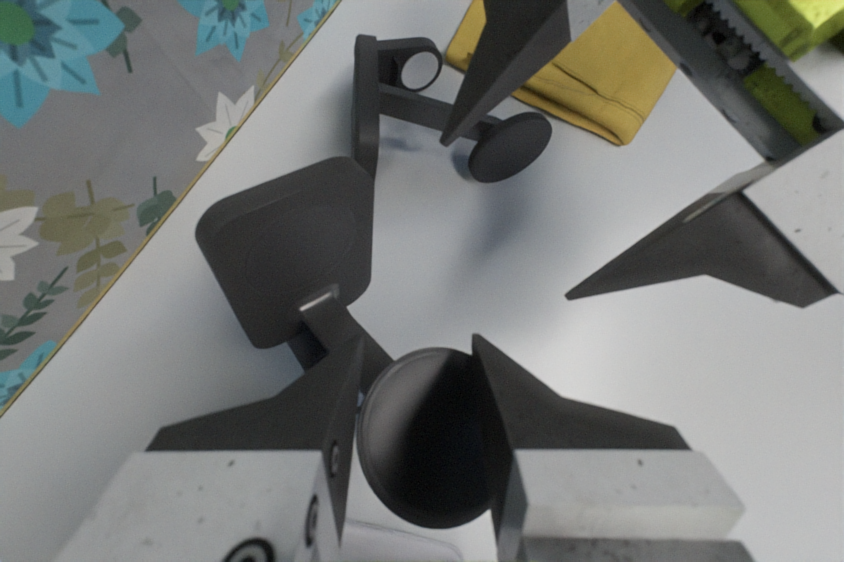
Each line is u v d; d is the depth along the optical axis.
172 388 0.248
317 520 0.074
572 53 0.293
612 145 0.288
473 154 0.243
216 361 0.252
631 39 0.295
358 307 0.260
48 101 0.175
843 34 0.103
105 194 0.221
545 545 0.073
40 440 0.241
